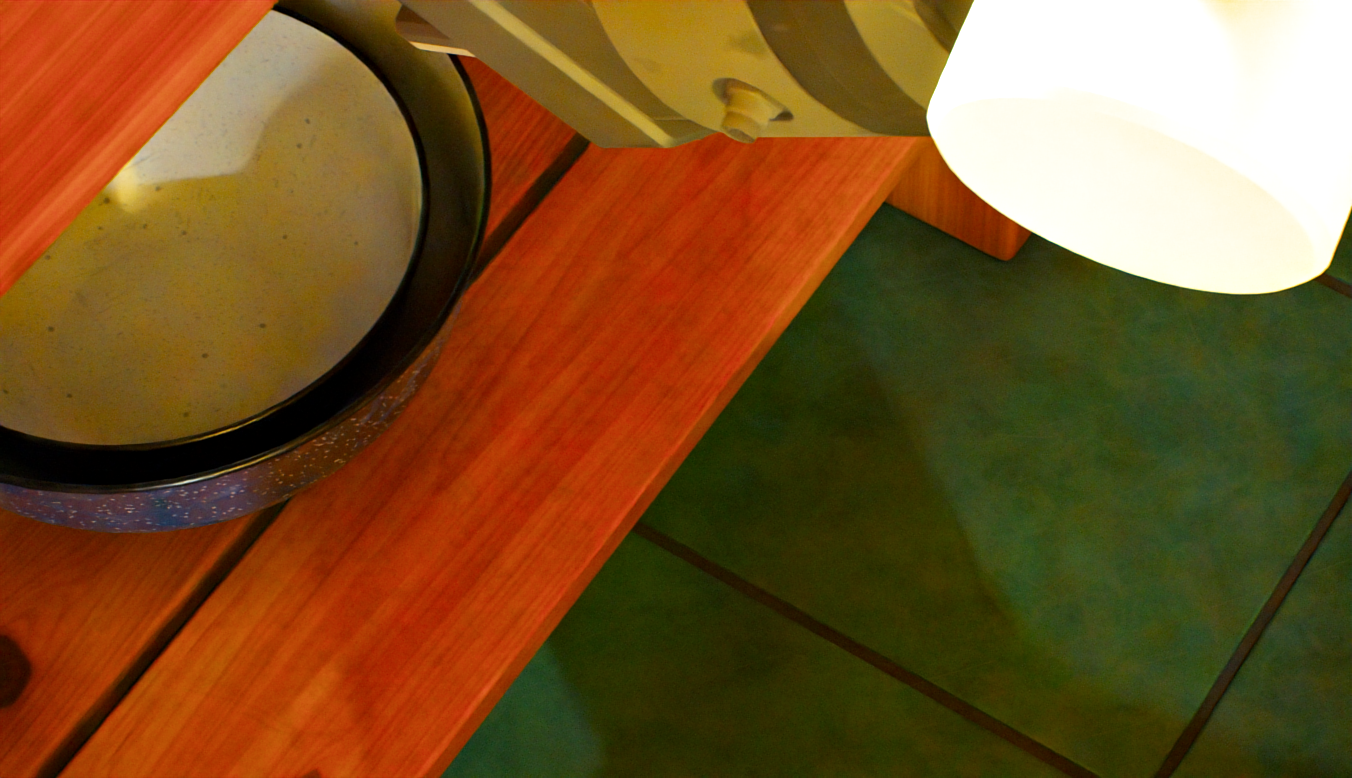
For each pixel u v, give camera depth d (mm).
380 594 1280
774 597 1521
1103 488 1549
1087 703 1485
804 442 1567
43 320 1345
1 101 718
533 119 1409
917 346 1596
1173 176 461
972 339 1597
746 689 1493
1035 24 459
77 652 1269
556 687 1496
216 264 1361
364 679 1259
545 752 1478
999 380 1584
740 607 1517
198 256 1364
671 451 1315
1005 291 1613
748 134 552
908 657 1501
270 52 1333
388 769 1238
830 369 1590
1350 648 1498
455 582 1282
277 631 1272
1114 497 1546
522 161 1397
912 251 1628
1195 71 449
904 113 532
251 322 1344
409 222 1298
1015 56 458
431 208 1329
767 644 1506
